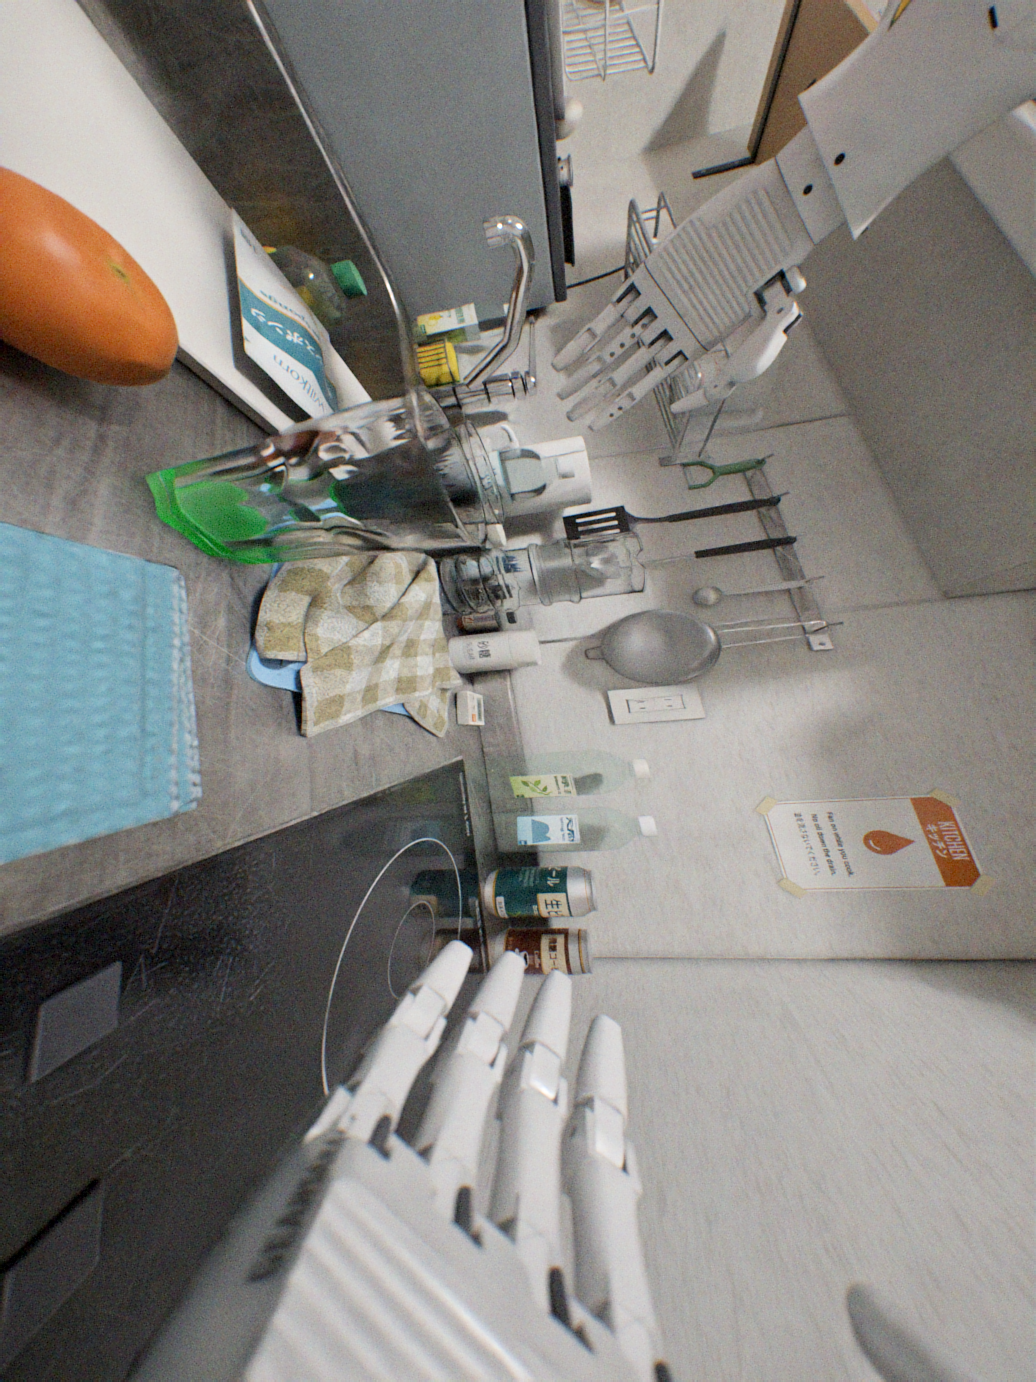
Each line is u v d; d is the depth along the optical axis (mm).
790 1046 341
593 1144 93
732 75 709
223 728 180
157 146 203
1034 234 317
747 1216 233
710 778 507
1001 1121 271
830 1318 193
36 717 116
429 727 386
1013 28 140
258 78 407
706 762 512
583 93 715
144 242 183
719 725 519
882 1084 302
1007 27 140
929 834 455
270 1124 159
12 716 112
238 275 223
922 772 471
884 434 547
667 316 264
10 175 107
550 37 439
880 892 450
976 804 455
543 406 686
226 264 235
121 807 131
